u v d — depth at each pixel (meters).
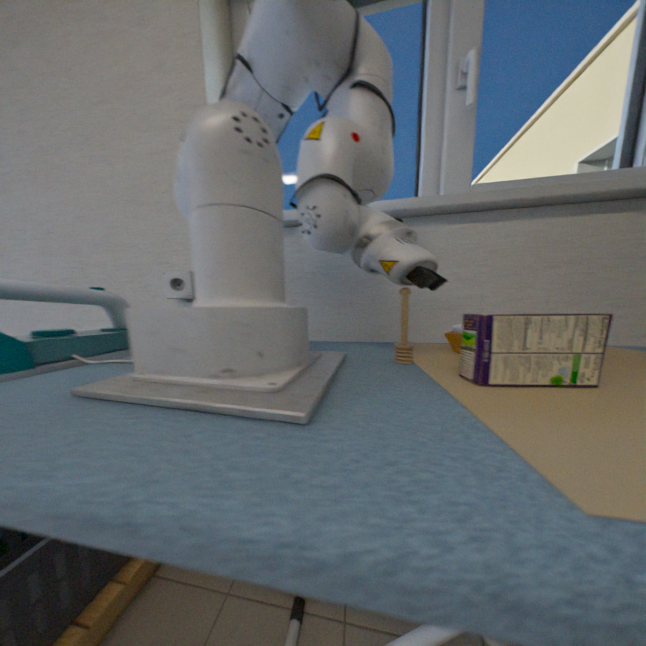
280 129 0.297
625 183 0.343
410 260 0.211
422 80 0.521
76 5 0.489
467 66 0.442
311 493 0.071
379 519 0.062
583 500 0.067
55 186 0.567
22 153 0.571
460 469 0.081
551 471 0.079
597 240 0.383
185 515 0.066
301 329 0.188
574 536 0.057
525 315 0.157
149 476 0.079
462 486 0.073
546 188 0.362
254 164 0.163
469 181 0.490
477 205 0.387
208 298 0.172
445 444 0.096
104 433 0.108
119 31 0.480
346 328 0.484
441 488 0.073
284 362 0.173
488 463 0.084
